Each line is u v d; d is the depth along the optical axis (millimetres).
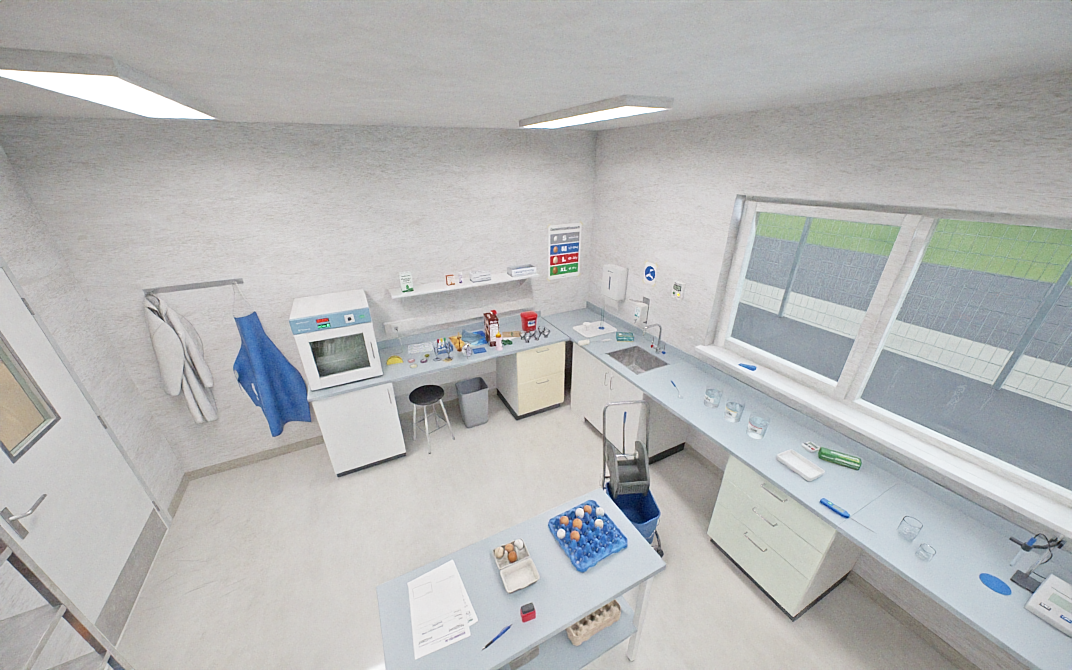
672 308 3333
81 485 2158
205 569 2572
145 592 2438
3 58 949
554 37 927
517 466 3405
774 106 2205
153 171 2466
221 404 3182
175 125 2430
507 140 3396
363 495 3130
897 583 2195
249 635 2206
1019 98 1474
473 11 761
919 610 2124
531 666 1775
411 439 3759
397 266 3390
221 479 3311
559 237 4021
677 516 2904
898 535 1756
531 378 3784
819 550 1926
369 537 2776
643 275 3578
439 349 3491
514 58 1108
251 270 2913
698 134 2755
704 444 3322
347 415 3056
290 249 2974
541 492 3133
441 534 2791
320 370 3121
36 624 1372
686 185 2938
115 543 2309
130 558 2401
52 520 1934
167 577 2525
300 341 2738
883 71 1348
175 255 2677
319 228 3007
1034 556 1655
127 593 2312
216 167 2595
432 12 763
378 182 3068
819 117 2072
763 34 928
